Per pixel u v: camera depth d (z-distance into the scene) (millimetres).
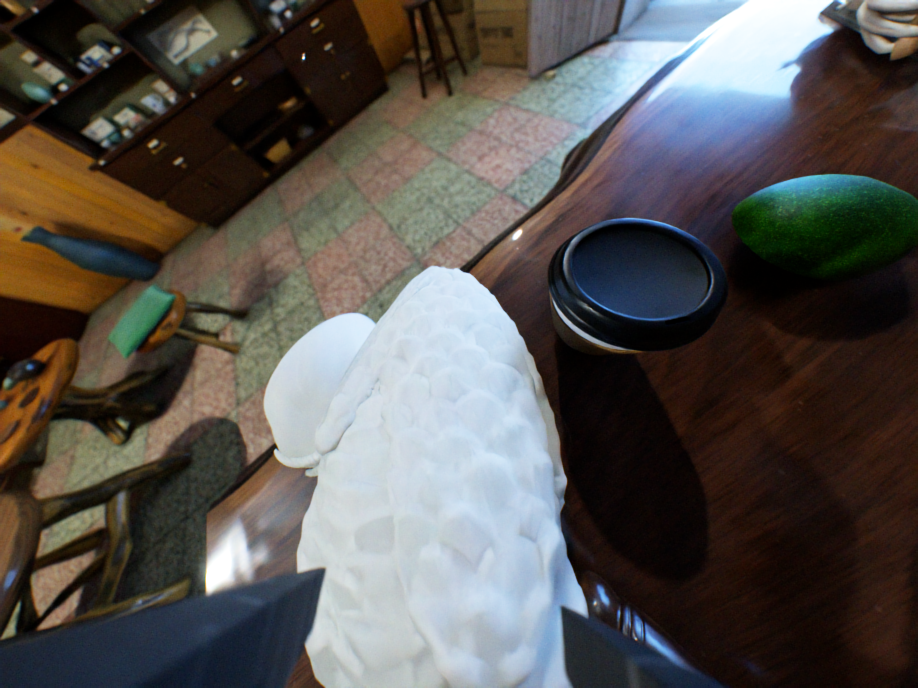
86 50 1530
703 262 95
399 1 2339
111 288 2284
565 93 1484
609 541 136
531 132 1419
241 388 1236
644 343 96
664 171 230
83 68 1493
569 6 1387
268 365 1248
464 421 92
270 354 1280
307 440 146
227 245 2025
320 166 2142
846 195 131
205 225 2132
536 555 73
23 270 1899
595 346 123
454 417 94
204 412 1243
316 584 55
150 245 2274
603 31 1540
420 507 80
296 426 148
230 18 1793
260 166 2145
